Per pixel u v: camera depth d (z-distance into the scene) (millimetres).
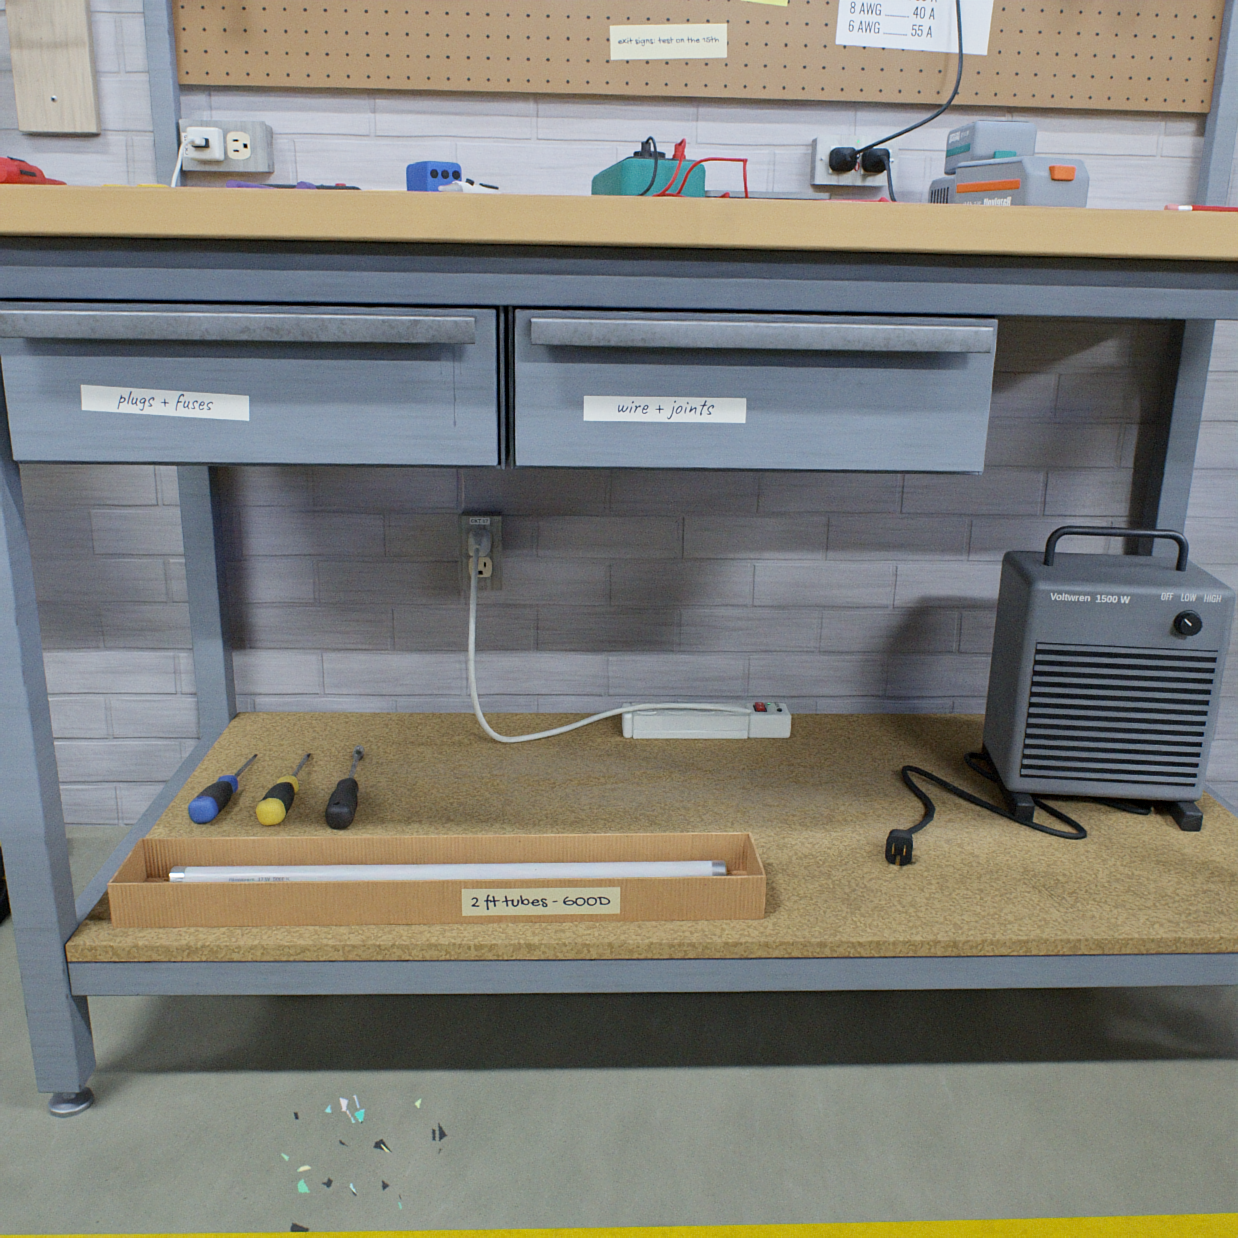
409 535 1723
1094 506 1755
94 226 931
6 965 1468
